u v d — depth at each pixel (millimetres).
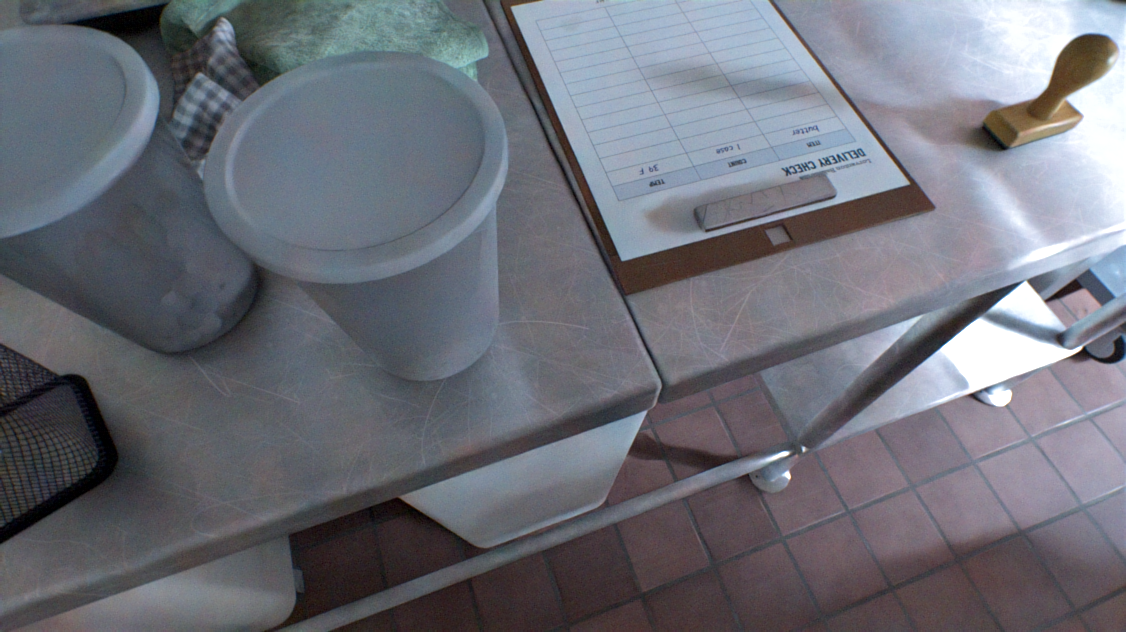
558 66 468
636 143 429
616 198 404
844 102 449
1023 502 1197
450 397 340
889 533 1168
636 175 414
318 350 354
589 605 1107
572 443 625
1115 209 406
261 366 349
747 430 1268
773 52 476
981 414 1286
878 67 475
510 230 397
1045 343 1104
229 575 807
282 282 377
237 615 833
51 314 366
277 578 959
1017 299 1150
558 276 380
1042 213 404
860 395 808
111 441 326
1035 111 421
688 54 475
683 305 369
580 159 421
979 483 1215
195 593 719
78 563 298
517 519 904
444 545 1157
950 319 618
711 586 1122
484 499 709
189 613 721
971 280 381
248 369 348
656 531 1170
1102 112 451
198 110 402
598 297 372
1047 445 1254
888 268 383
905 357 700
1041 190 414
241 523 307
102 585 303
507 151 431
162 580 658
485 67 474
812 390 1059
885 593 1117
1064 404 1297
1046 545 1158
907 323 1124
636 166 418
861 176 414
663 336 359
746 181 412
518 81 468
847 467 1231
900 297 373
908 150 432
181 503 312
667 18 497
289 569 1019
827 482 1216
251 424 332
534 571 1135
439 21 464
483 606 1106
